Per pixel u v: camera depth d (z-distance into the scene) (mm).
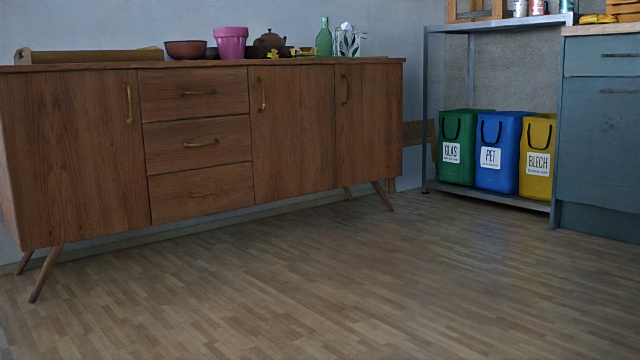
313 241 2338
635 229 2144
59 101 1668
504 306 1643
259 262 2098
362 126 2489
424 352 1392
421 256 2110
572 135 2238
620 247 2128
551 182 2551
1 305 1742
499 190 2795
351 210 2834
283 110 2202
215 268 2045
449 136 3004
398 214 2729
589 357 1331
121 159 1820
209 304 1725
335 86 2352
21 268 2013
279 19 2620
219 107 2020
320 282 1882
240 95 2068
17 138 1609
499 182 2790
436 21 3324
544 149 2542
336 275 1942
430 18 3286
